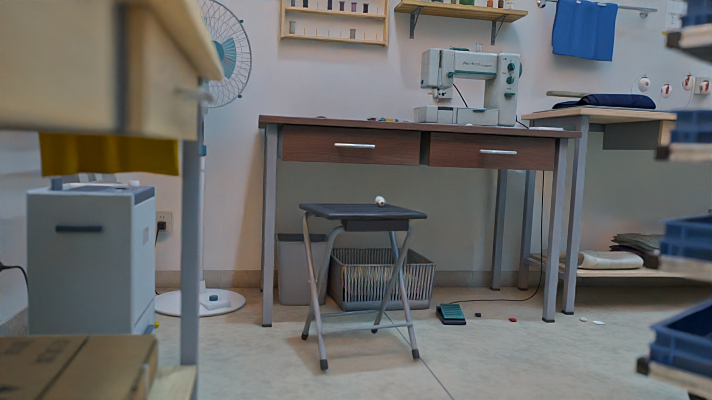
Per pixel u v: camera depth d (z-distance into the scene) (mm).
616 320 2241
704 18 866
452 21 2571
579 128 2228
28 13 263
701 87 2473
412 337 1713
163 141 1190
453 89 2605
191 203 1120
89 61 361
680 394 1542
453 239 2681
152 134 596
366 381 1541
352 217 1559
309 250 1716
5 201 1668
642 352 1873
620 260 2354
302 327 1987
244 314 2113
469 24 2587
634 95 2262
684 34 879
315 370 1603
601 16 2628
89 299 1280
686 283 2933
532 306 2401
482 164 2054
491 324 2117
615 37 2726
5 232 1673
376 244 2614
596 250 2826
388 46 2529
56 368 920
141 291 1395
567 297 2286
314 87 2488
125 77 550
